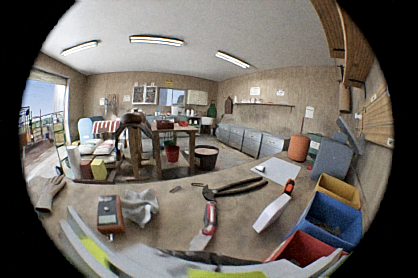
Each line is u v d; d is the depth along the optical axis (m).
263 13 0.722
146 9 0.669
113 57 1.857
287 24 0.739
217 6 0.779
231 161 2.609
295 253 0.066
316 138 1.356
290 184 0.270
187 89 4.672
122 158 1.920
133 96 3.438
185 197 0.292
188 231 0.178
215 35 1.583
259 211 0.236
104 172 1.170
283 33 1.000
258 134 2.661
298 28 0.692
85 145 1.183
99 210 0.128
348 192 0.108
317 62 1.257
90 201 0.154
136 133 1.773
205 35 1.604
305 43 0.943
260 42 1.531
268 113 3.034
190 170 1.880
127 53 1.913
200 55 2.556
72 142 1.850
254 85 3.385
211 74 4.217
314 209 0.155
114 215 0.139
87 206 0.131
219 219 0.219
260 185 0.344
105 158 1.332
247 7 0.696
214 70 3.711
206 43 1.920
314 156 1.415
